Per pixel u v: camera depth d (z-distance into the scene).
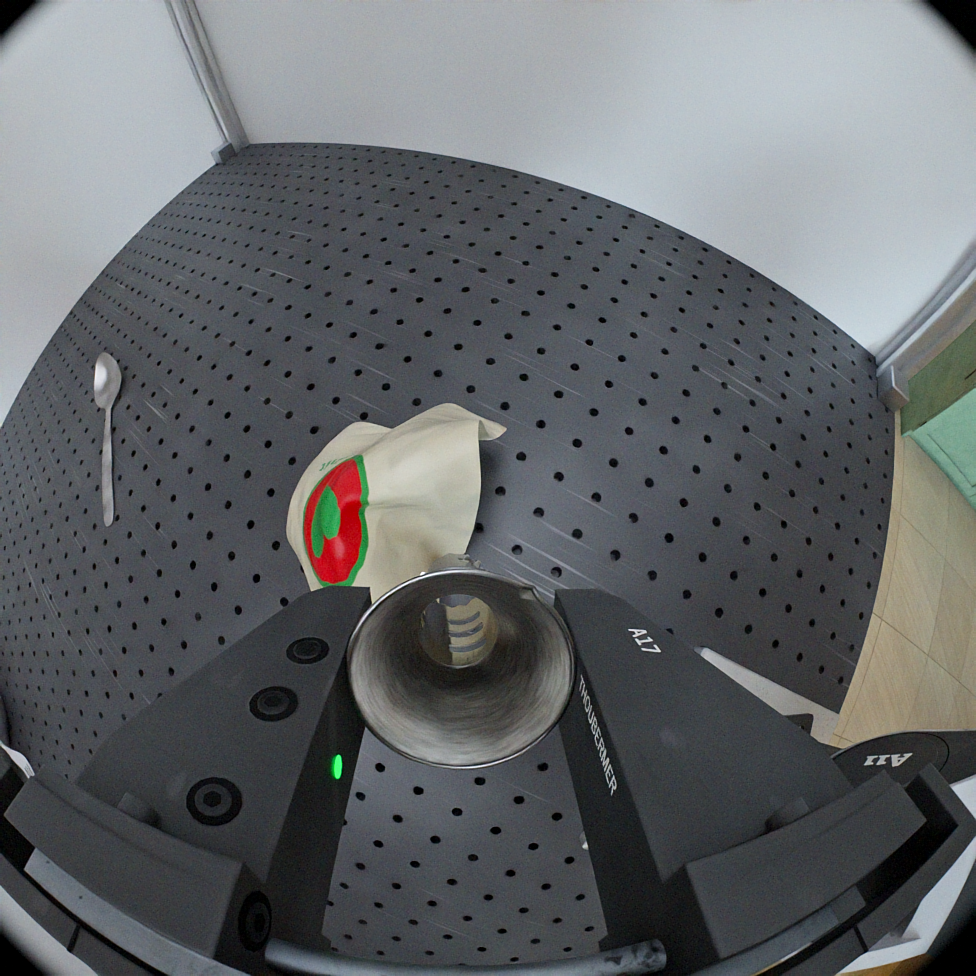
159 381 0.294
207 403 0.281
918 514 1.076
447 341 0.286
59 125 0.157
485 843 0.182
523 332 0.286
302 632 0.074
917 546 1.035
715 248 0.318
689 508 0.241
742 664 0.208
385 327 0.293
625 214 0.332
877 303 0.234
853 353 0.279
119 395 0.294
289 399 0.277
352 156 0.393
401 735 0.072
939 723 0.757
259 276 0.325
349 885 0.169
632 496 0.245
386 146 0.394
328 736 0.056
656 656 0.070
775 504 0.239
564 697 0.072
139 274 0.358
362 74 0.293
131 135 0.278
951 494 1.085
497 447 0.258
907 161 0.109
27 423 0.303
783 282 0.298
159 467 0.266
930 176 0.100
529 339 0.284
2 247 0.192
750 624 0.216
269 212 0.363
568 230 0.323
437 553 0.230
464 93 0.288
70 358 0.325
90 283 0.374
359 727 0.075
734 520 0.237
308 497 0.202
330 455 0.224
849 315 0.269
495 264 0.310
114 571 0.240
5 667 0.203
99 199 0.304
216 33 0.226
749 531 0.234
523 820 0.186
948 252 0.134
